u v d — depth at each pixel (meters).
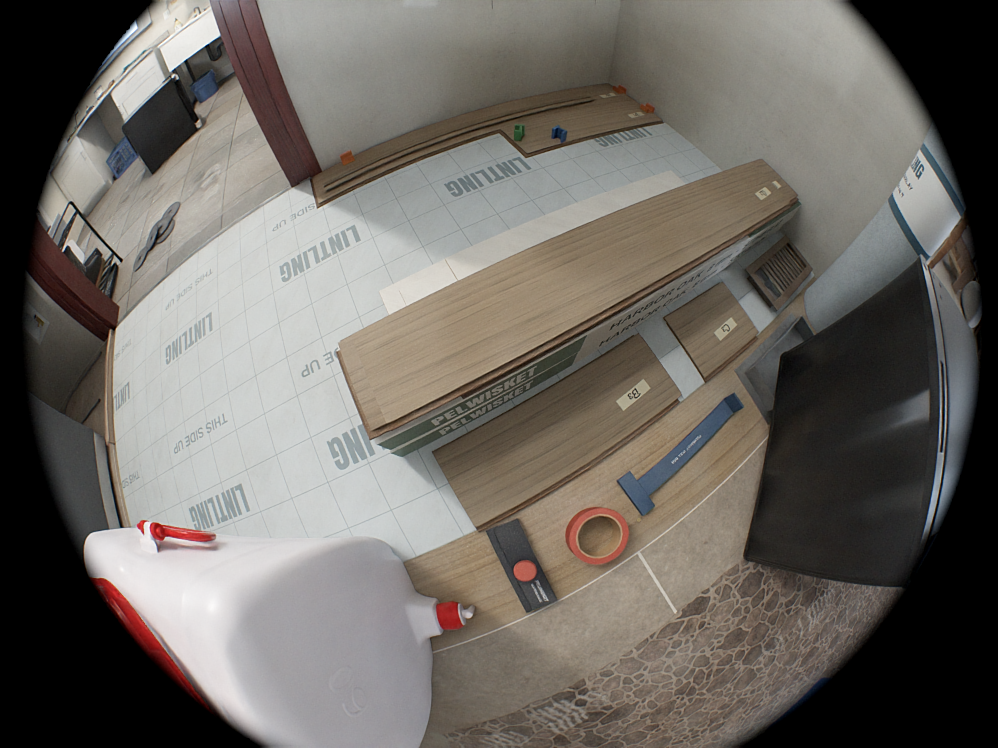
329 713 0.134
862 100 0.340
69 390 0.641
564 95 1.134
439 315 0.560
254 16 0.418
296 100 0.730
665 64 0.903
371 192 0.928
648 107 1.105
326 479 0.613
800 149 0.644
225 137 1.235
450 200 0.899
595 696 0.400
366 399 0.512
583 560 0.510
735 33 0.577
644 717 0.347
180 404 0.666
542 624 0.494
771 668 0.335
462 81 0.966
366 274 0.808
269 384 0.695
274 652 0.142
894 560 0.120
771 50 0.514
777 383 0.619
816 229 0.728
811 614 0.387
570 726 0.359
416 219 0.874
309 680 0.151
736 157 0.893
